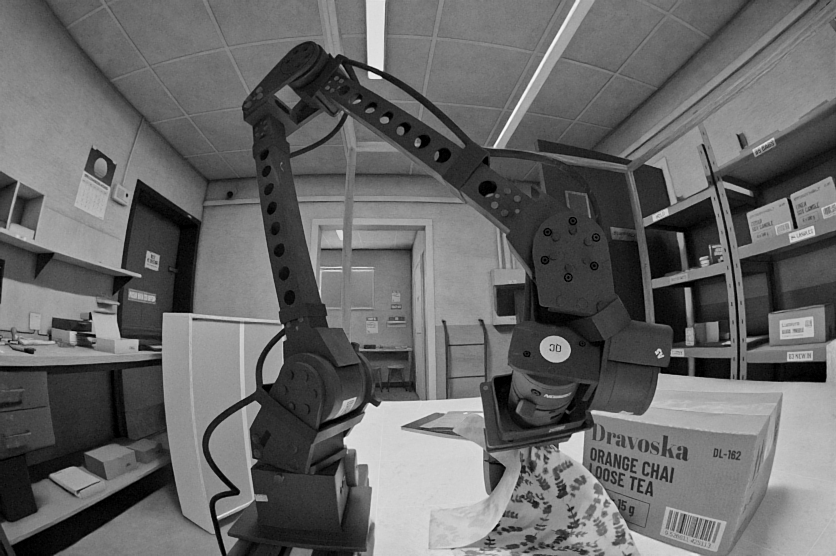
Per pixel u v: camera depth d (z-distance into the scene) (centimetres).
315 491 25.9
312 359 27.9
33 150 78.9
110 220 158.3
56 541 40.0
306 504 25.5
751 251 87.7
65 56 80.0
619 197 169.3
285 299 32.9
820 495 11.4
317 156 279.8
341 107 35.7
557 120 228.4
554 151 165.3
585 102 202.5
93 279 141.2
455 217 324.0
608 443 31.6
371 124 31.9
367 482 43.1
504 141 123.4
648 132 189.0
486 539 29.4
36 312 89.9
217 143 236.3
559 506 31.9
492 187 30.0
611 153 239.4
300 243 34.5
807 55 53.7
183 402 118.9
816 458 18.1
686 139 156.9
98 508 83.0
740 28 89.2
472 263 317.7
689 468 21.4
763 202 105.8
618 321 20.7
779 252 96.5
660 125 175.8
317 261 304.5
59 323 99.2
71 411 106.9
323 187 313.9
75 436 104.3
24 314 80.4
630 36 134.0
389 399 477.3
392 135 30.8
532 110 218.6
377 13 128.8
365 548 22.9
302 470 25.5
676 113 158.7
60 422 94.9
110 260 158.6
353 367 31.2
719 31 104.8
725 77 112.1
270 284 291.5
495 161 299.3
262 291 289.4
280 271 34.0
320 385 26.3
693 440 21.9
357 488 35.6
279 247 35.5
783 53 41.3
